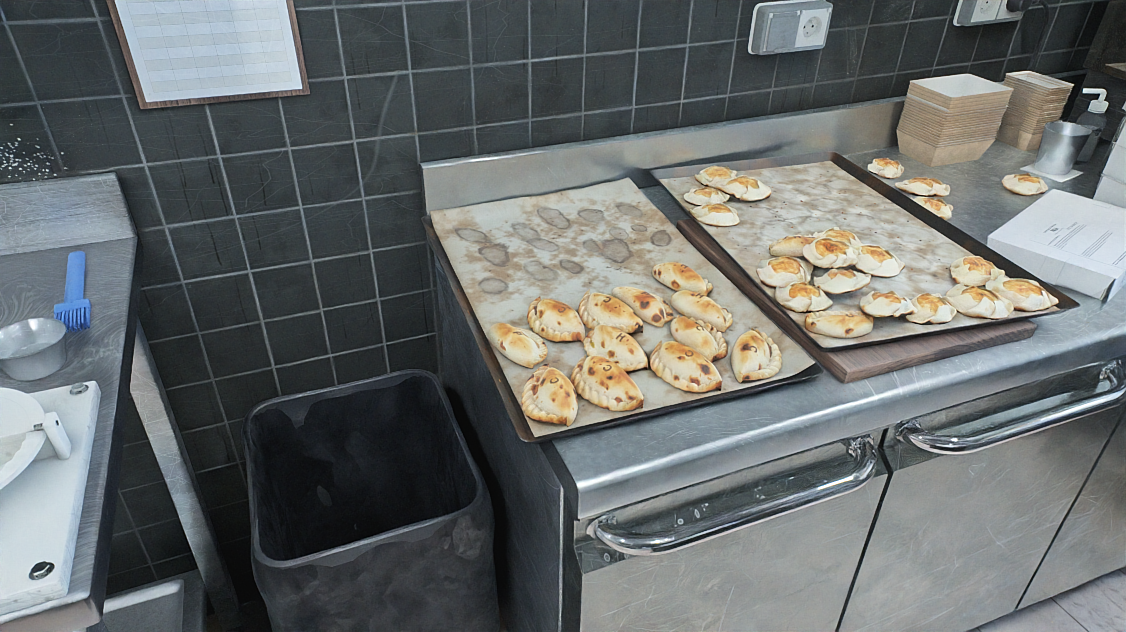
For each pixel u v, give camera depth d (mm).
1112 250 1169
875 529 1112
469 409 1352
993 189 1459
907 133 1577
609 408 893
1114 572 1757
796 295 1046
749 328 1042
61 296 1009
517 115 1303
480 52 1223
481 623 1222
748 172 1458
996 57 1658
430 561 1119
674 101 1408
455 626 1205
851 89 1552
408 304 1417
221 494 1481
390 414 1395
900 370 976
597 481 809
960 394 985
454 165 1277
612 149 1378
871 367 950
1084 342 1041
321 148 1206
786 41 1386
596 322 1034
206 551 1434
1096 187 1469
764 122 1478
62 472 715
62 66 1024
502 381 944
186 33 1049
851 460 1036
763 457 894
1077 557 1467
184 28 1045
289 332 1354
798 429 892
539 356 976
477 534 1116
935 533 1192
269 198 1216
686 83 1397
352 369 1445
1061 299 1062
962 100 1469
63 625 635
